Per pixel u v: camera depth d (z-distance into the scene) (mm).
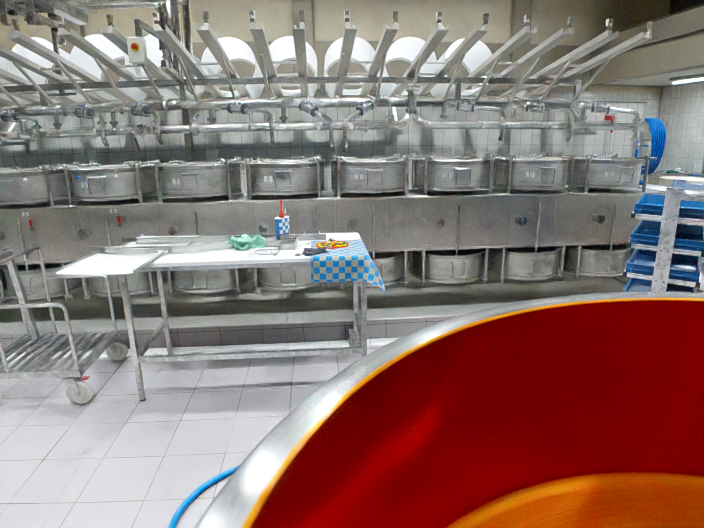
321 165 3685
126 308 2537
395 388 1239
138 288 3666
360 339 2845
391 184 3608
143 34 7095
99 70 5440
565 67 4163
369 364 1197
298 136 4613
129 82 4377
